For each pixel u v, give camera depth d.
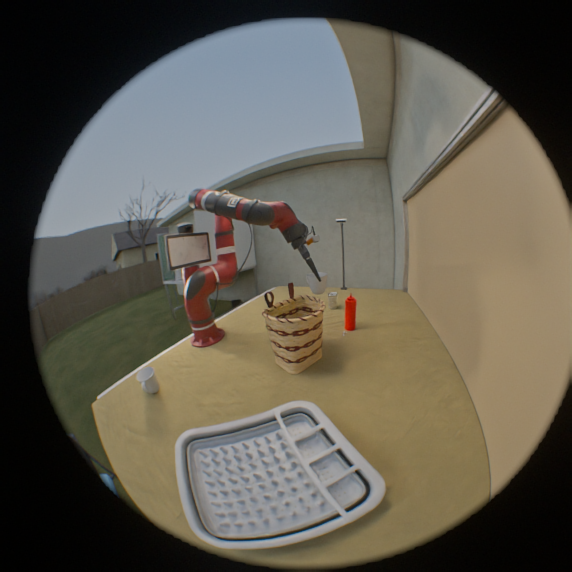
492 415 0.137
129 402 0.266
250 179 2.584
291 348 0.499
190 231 0.634
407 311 0.933
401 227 1.717
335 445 0.225
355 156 1.905
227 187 2.725
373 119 0.964
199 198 0.518
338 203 2.345
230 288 3.677
